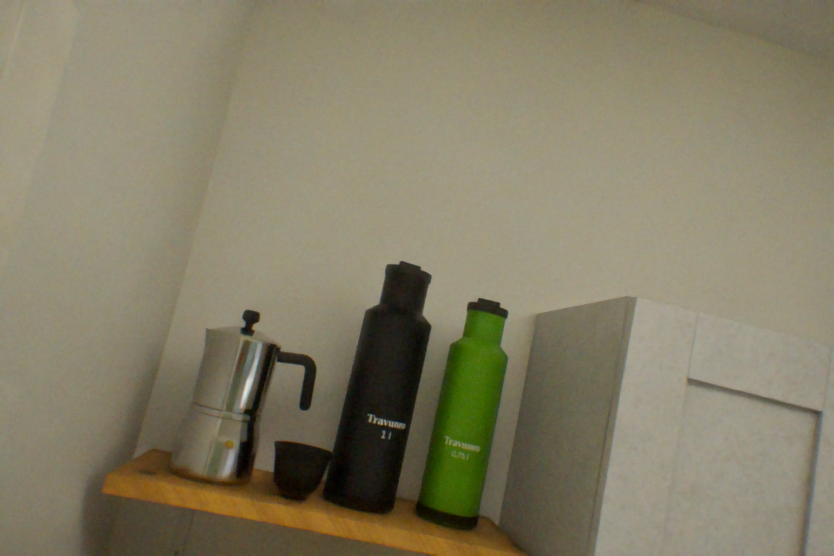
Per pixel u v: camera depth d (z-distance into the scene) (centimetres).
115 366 76.2
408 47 108.1
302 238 102.3
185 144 83.2
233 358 83.3
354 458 85.5
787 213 115.5
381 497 85.7
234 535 96.6
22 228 46.9
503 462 103.7
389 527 79.7
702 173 113.9
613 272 109.7
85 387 67.9
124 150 62.9
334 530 78.6
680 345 74.6
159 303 88.8
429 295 104.5
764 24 113.8
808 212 116.2
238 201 101.4
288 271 101.5
